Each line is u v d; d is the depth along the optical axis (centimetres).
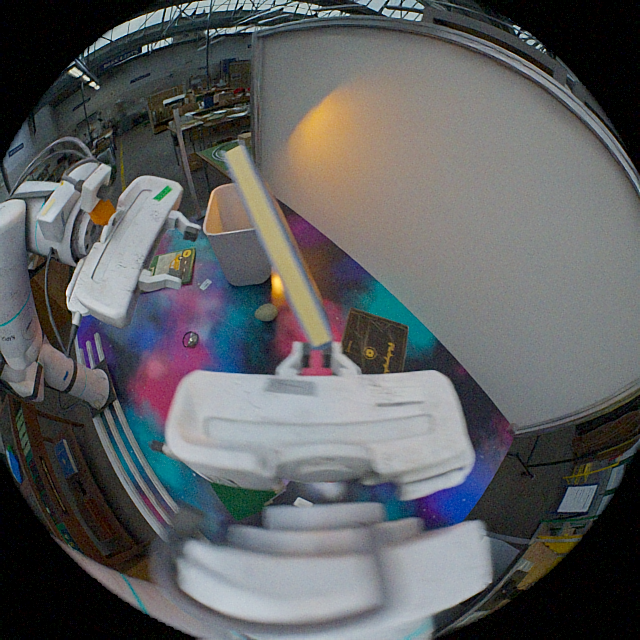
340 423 12.6
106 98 314.7
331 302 86.4
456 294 65.7
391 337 77.9
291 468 10.6
